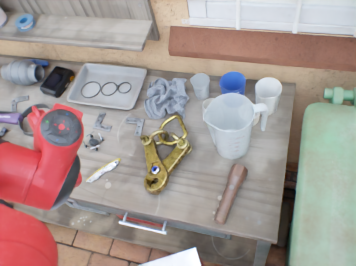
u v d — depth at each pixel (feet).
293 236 2.258
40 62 4.070
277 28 2.959
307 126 2.624
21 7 3.458
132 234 4.779
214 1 2.914
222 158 3.170
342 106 2.645
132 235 4.772
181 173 3.155
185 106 3.534
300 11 2.634
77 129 1.952
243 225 2.831
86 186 3.234
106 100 3.721
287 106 3.350
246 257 4.403
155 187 2.956
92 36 3.168
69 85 3.931
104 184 3.216
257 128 3.276
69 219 5.035
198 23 3.135
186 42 3.218
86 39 3.159
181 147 3.089
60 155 1.912
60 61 4.156
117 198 3.124
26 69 3.820
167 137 3.284
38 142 1.951
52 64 4.151
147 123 3.497
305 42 2.941
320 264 2.072
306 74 3.347
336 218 2.197
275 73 3.445
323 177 2.346
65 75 3.852
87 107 3.724
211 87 3.609
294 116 3.981
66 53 4.046
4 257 1.137
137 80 3.801
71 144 1.916
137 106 3.628
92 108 3.706
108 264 5.594
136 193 3.121
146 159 3.157
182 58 3.603
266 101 3.113
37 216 5.137
